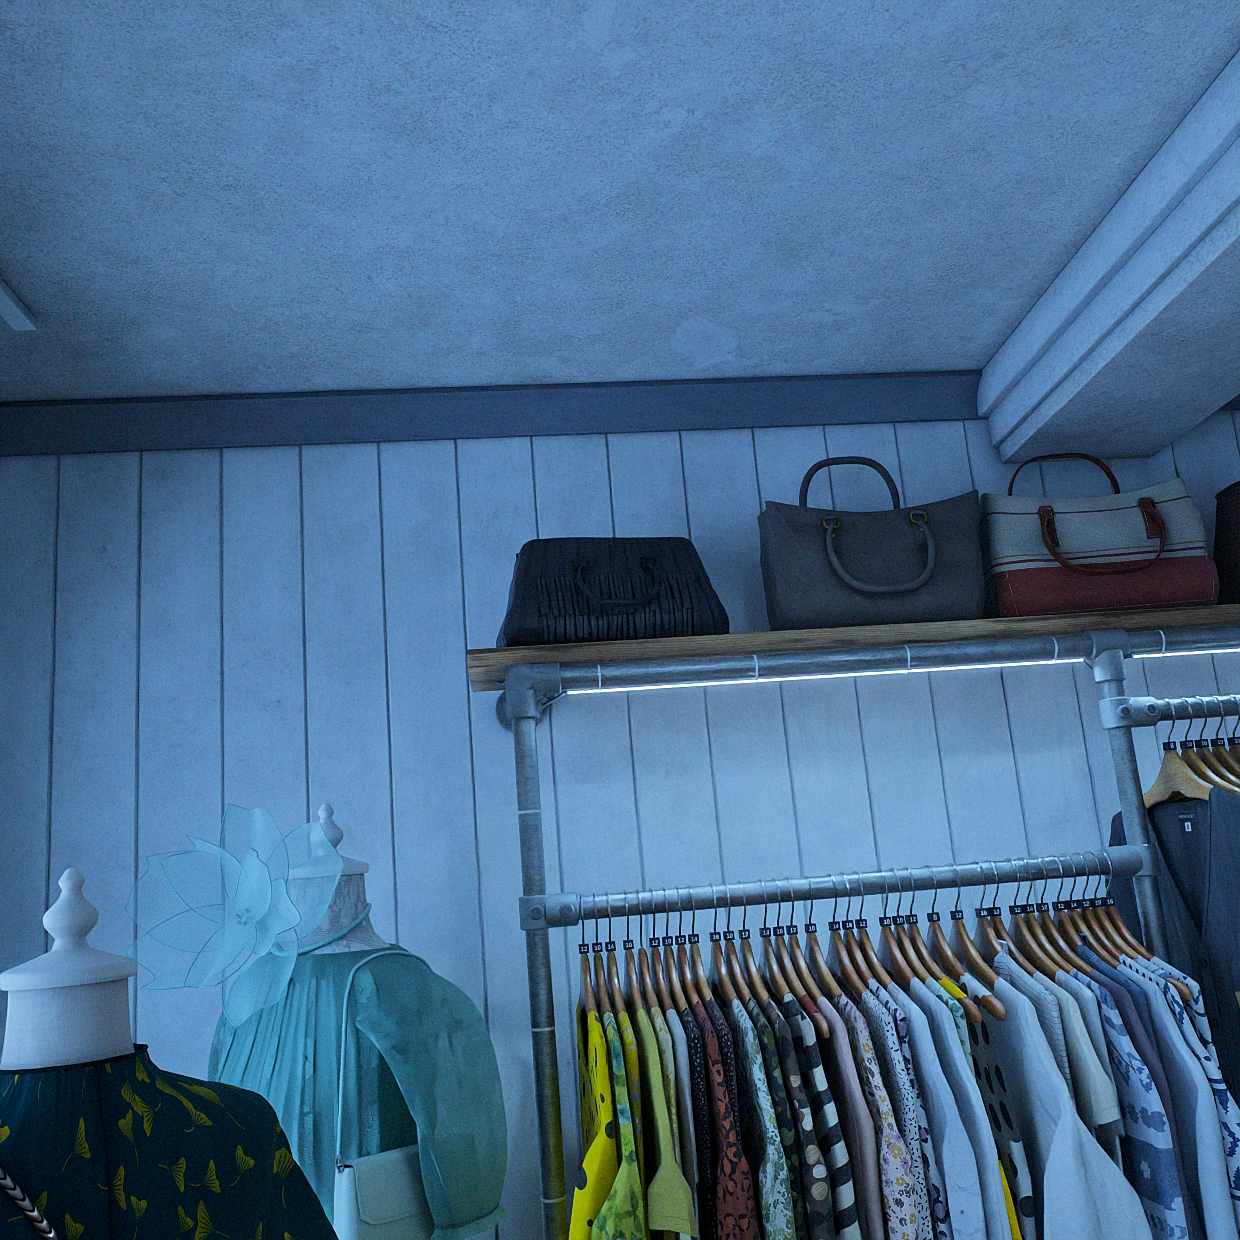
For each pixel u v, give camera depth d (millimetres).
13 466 1987
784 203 1543
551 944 1906
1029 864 1686
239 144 1330
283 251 1560
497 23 1173
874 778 2023
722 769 1999
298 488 2030
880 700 2055
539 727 1982
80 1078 978
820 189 1517
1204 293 1534
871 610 1815
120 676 1929
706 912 1943
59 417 1979
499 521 2055
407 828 1923
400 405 2046
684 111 1336
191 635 1956
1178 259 1507
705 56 1247
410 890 1902
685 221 1567
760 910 1953
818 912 1962
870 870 1987
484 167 1411
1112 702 1749
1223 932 1650
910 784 2027
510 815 1945
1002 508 1917
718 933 1626
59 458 2002
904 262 1728
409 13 1150
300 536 2013
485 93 1277
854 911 1969
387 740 1951
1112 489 2197
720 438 2133
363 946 1547
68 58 1173
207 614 1966
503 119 1324
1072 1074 1461
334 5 1131
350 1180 1348
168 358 1842
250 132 1310
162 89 1229
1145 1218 1347
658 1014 1472
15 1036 999
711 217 1563
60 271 1565
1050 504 1913
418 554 2027
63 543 1967
